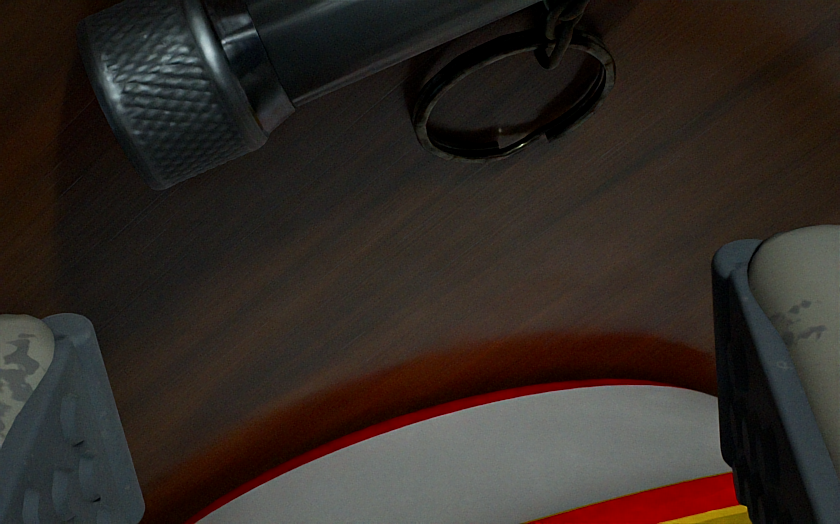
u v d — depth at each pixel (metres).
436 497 0.227
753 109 0.213
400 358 0.245
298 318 0.224
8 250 0.188
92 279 0.199
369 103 0.185
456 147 0.197
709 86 0.205
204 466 0.257
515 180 0.210
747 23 0.195
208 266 0.205
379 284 0.223
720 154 0.221
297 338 0.229
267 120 0.153
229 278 0.209
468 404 0.257
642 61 0.195
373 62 0.153
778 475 0.080
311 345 0.233
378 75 0.181
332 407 0.253
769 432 0.081
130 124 0.147
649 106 0.204
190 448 0.250
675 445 0.235
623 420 0.246
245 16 0.148
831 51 0.206
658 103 0.204
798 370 0.081
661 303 0.257
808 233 0.090
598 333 0.259
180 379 0.229
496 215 0.216
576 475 0.224
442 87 0.181
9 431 0.086
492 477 0.229
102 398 0.096
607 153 0.211
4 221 0.183
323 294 0.221
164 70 0.147
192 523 0.262
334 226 0.206
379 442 0.251
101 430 0.096
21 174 0.177
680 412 0.253
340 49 0.150
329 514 0.234
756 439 0.082
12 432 0.086
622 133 0.208
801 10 0.196
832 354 0.080
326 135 0.188
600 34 0.187
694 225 0.237
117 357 0.218
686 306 0.261
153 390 0.230
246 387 0.238
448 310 0.236
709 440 0.238
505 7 0.153
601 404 0.254
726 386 0.094
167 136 0.149
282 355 0.232
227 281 0.210
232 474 0.263
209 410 0.241
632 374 0.278
